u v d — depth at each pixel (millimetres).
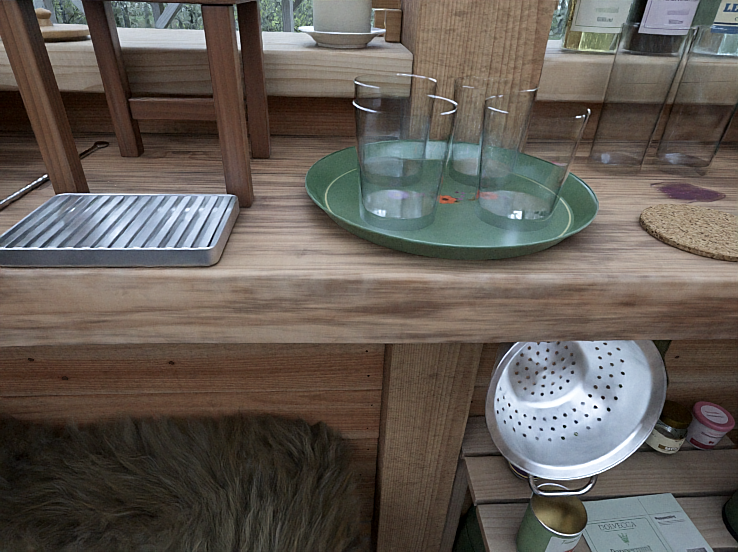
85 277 316
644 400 519
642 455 861
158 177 467
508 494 786
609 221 409
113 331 342
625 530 736
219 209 369
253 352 815
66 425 870
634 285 332
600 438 547
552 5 483
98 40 454
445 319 344
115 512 749
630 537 727
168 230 336
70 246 312
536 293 332
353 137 612
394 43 597
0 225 368
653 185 490
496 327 352
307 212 406
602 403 563
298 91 520
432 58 504
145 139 577
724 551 729
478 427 904
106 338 346
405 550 1040
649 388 511
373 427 939
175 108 495
